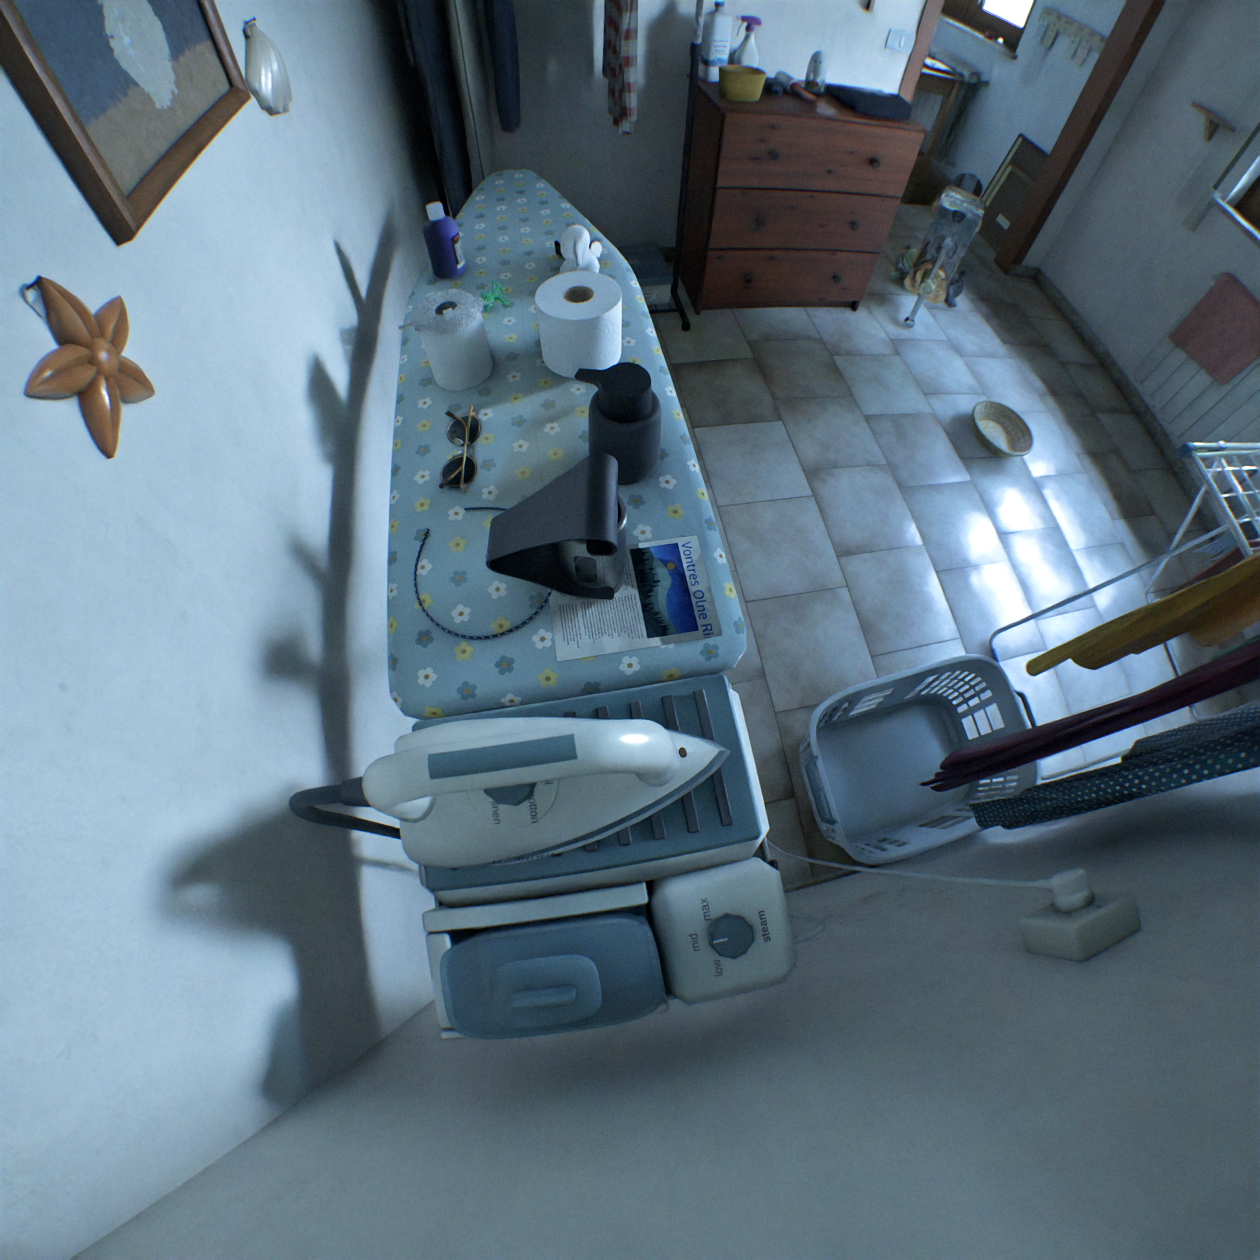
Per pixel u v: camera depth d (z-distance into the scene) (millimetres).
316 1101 339
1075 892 372
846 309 2149
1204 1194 92
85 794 238
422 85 1064
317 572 626
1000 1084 223
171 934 276
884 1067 292
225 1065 277
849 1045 343
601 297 670
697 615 609
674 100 1561
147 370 326
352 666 695
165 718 325
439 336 646
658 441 624
